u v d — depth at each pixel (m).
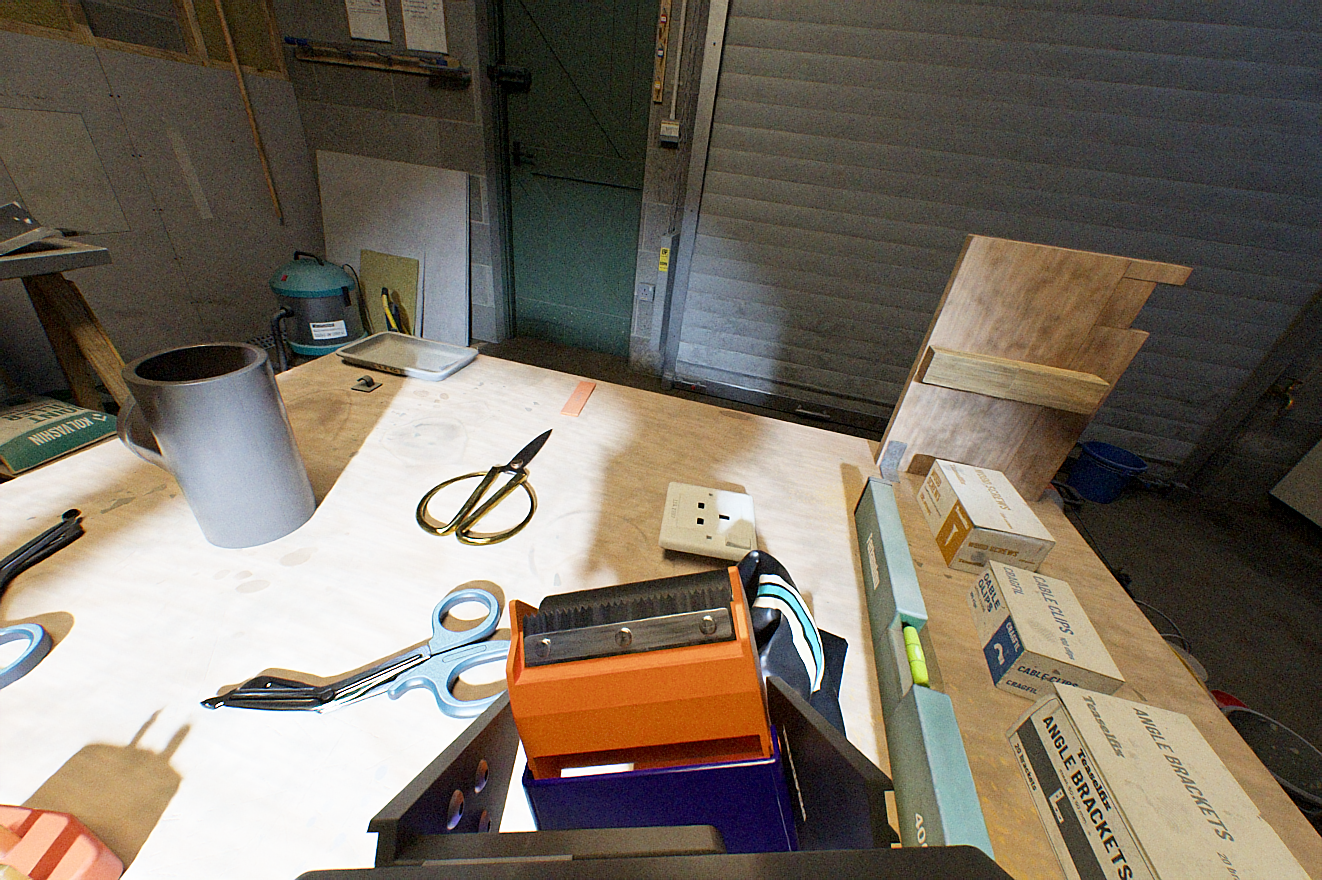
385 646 0.314
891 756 0.286
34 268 1.063
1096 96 1.670
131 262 1.932
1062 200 1.822
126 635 0.300
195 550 0.361
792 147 1.955
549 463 0.512
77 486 0.403
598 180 2.391
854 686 0.329
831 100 1.858
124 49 1.787
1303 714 1.268
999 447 0.541
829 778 0.098
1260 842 0.221
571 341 2.889
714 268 2.245
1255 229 1.726
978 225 1.918
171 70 1.922
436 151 2.371
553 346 2.885
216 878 0.212
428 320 2.661
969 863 0.063
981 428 0.536
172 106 1.949
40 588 0.320
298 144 2.476
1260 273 1.775
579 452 0.537
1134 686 0.356
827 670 0.287
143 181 1.913
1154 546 1.843
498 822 0.120
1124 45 1.602
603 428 0.589
